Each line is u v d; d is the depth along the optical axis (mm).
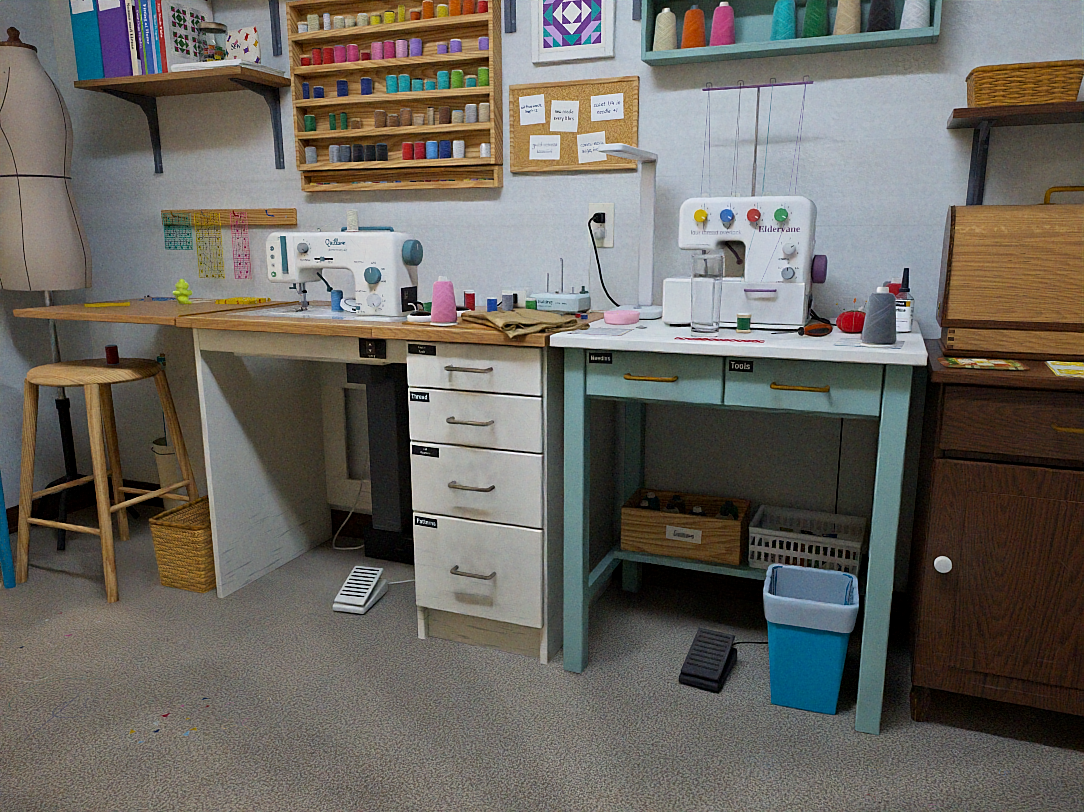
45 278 2418
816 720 1679
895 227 1915
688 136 2048
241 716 1699
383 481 2428
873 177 1912
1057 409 1443
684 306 1803
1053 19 1728
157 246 2759
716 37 1914
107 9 2374
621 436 2272
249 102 2511
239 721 1682
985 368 1495
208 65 2277
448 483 1847
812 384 1543
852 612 1613
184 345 2461
